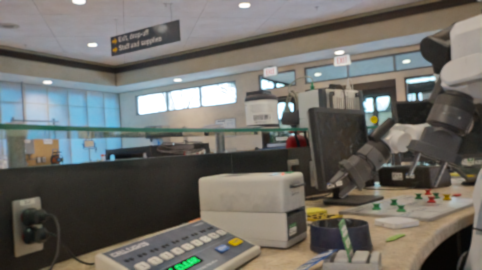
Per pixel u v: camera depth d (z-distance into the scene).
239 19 7.790
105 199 1.121
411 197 1.632
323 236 0.904
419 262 0.884
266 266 0.846
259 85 10.038
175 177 1.373
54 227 0.972
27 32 7.796
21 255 0.885
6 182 0.866
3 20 7.058
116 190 1.158
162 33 6.821
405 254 0.871
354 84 8.876
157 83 11.010
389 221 1.159
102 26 7.710
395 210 1.358
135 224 1.213
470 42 1.216
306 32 8.401
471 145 2.103
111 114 12.047
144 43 7.019
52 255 0.962
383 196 1.670
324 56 8.872
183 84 11.144
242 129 1.504
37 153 9.907
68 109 10.820
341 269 0.758
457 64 0.980
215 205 1.063
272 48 8.830
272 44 8.828
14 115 9.583
